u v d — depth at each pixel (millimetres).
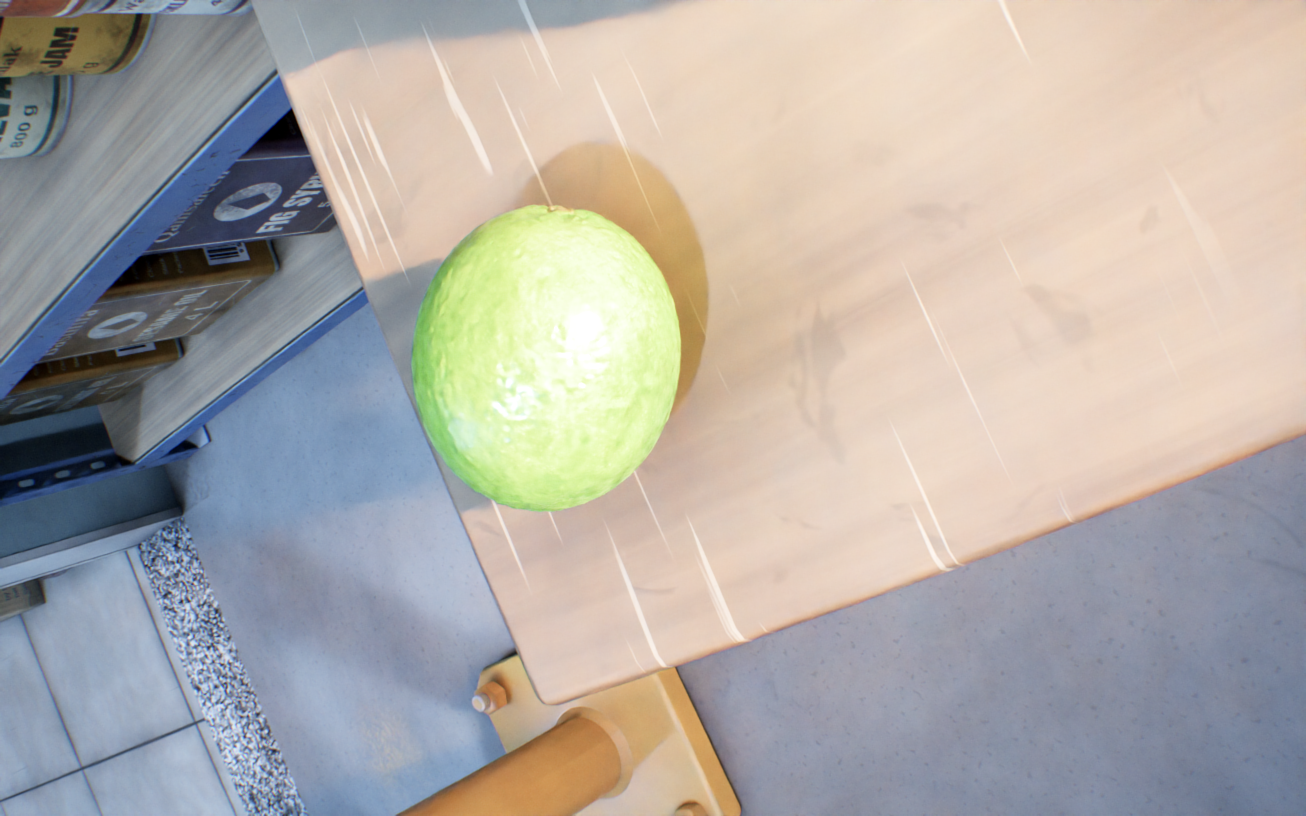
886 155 169
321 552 1452
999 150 160
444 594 1346
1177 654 912
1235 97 142
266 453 1478
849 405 180
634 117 191
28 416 1343
